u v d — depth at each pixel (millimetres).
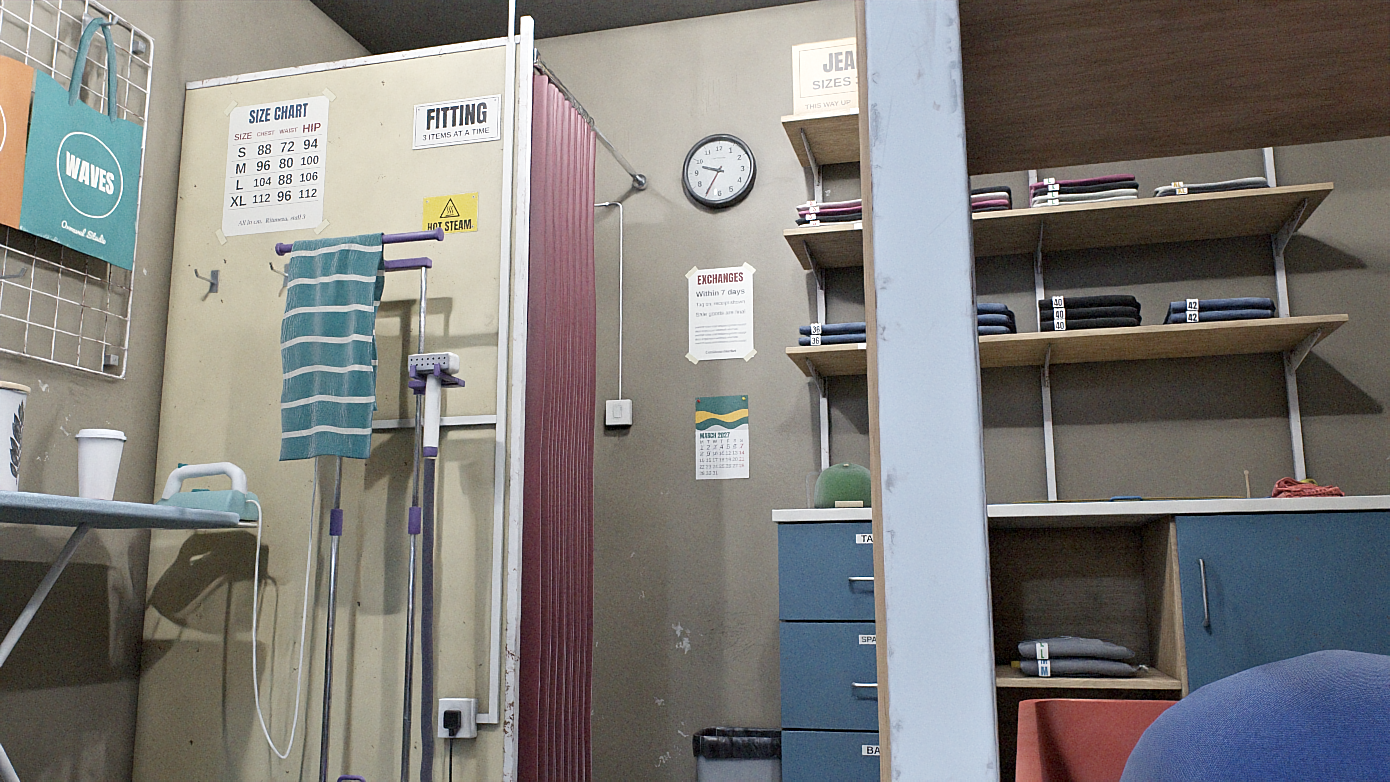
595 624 3480
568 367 2889
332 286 2505
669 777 3341
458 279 2709
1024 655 2702
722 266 3570
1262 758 379
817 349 3047
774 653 3322
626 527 3506
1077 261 3286
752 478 3429
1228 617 2513
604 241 3692
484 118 2762
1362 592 2452
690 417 3513
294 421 2480
